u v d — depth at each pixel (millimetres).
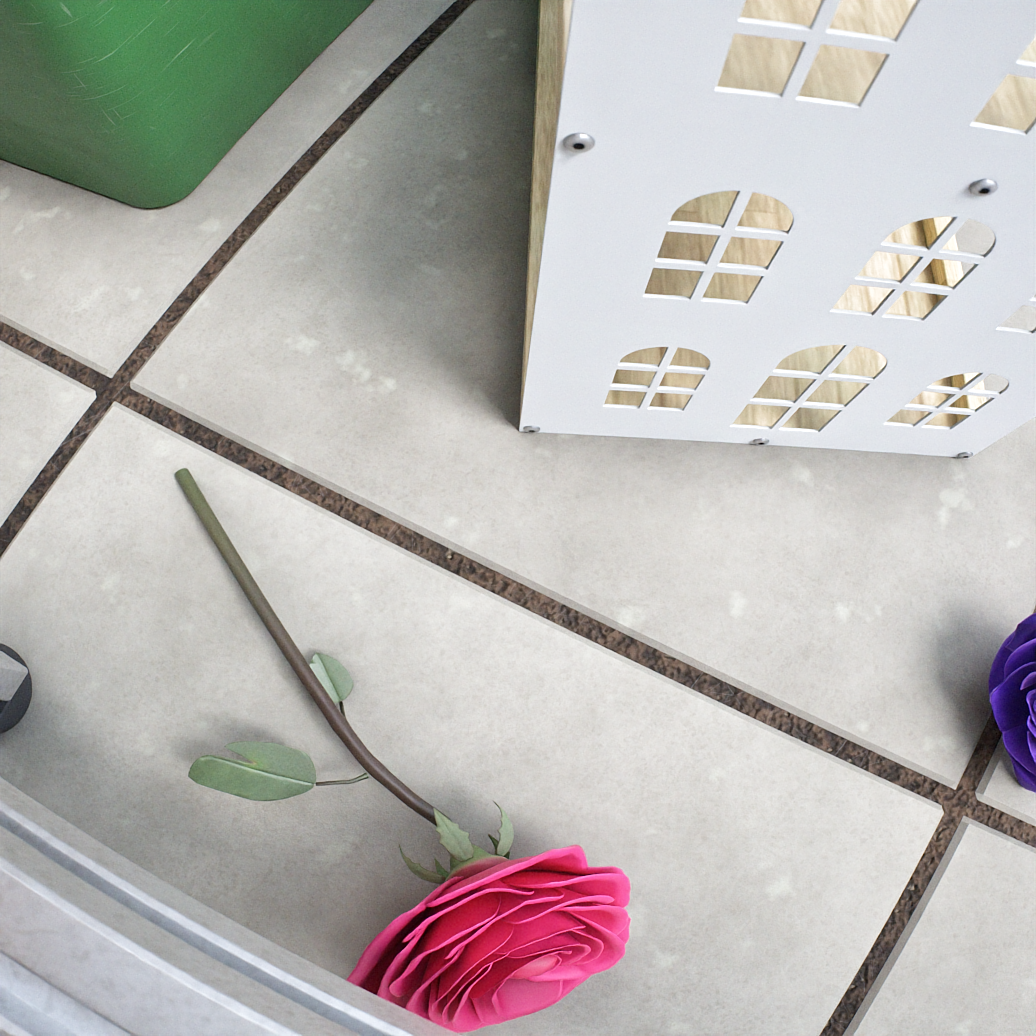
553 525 409
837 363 326
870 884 358
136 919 165
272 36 434
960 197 215
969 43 160
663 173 220
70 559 402
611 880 294
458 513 410
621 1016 341
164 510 410
